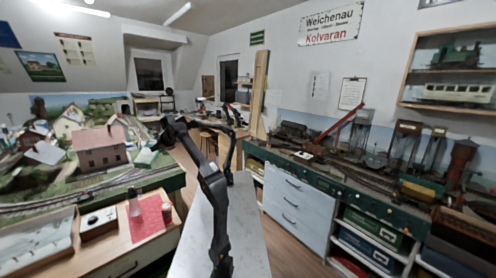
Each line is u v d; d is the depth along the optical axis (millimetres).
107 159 1439
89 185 1209
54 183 1219
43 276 704
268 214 2178
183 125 711
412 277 1191
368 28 1584
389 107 1562
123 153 1501
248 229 947
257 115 1955
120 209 1072
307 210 1627
